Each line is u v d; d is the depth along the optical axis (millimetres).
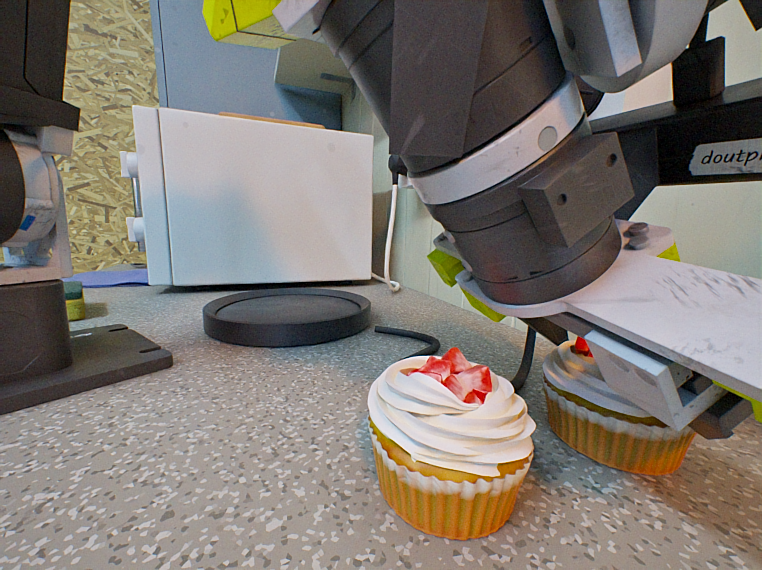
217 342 311
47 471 149
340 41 91
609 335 107
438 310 452
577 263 111
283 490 139
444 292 526
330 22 89
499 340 333
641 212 260
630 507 135
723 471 158
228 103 929
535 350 308
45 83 200
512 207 102
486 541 118
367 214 608
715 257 222
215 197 519
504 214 103
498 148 92
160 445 166
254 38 101
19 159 201
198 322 374
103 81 1313
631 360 97
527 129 90
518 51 84
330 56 792
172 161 493
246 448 164
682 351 83
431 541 118
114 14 1296
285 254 569
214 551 113
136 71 1342
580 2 82
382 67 90
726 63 215
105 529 121
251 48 929
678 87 125
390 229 531
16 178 198
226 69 916
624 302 102
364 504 132
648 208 256
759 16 90
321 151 564
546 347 316
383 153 742
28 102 195
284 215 559
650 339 89
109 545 115
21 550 114
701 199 227
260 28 93
